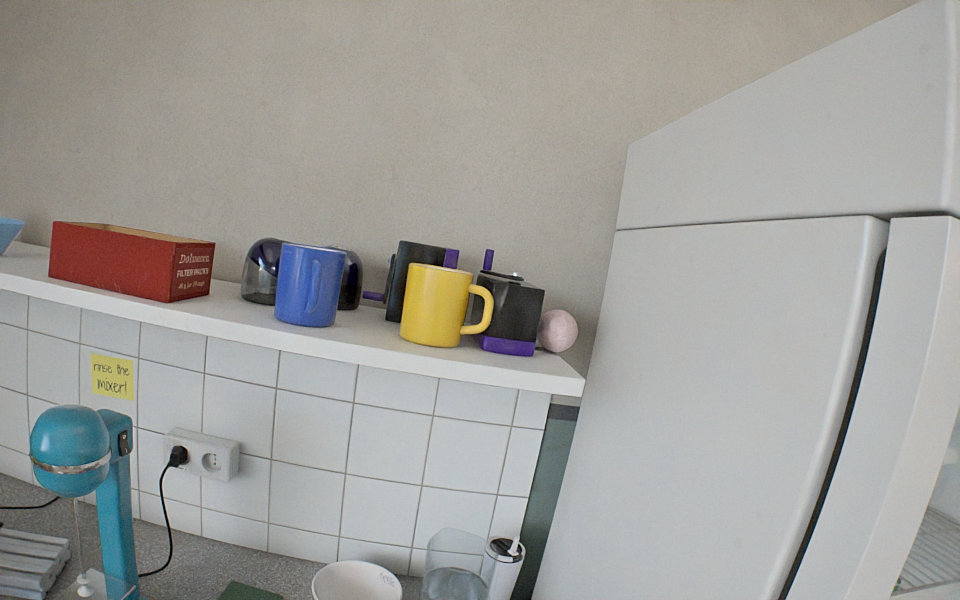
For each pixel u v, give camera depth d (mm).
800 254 340
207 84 747
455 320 582
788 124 368
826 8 837
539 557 880
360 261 731
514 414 839
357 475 824
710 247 480
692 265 513
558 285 834
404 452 828
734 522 354
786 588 287
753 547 322
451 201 805
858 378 274
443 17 775
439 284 565
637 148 727
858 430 254
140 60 728
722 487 383
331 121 775
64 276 503
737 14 820
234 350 785
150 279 511
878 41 264
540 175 815
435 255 688
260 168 770
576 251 832
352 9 759
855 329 278
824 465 285
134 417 777
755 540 322
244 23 742
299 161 776
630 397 614
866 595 227
